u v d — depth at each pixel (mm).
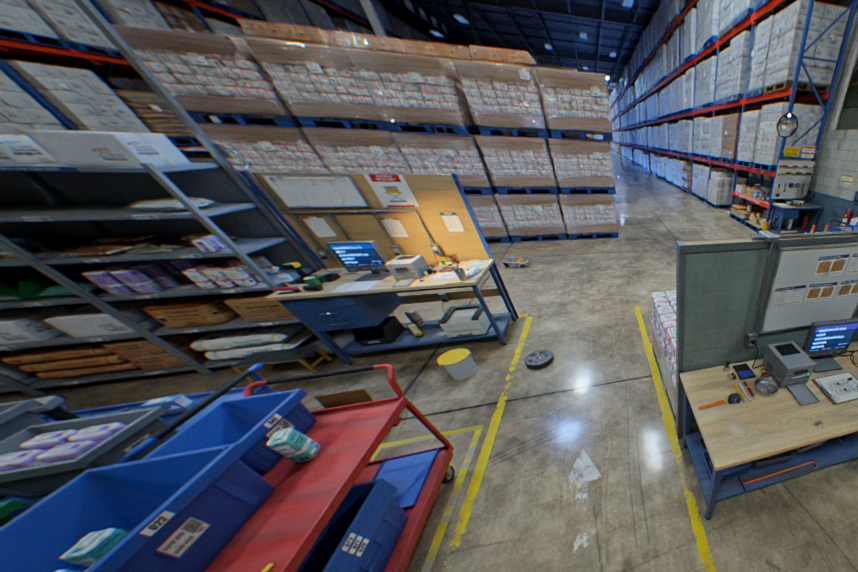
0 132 4755
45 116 5156
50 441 1168
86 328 2366
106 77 6506
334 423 1519
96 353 2498
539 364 3025
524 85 5103
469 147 5328
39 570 883
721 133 9364
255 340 2779
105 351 2515
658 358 2964
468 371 2878
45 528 906
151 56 3855
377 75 4510
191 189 2338
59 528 926
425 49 6020
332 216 2696
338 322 2701
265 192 2454
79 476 982
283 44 4117
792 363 1693
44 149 1815
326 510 1161
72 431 1212
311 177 2486
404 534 1575
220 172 2327
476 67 4774
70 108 5437
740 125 8232
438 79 4698
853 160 6198
